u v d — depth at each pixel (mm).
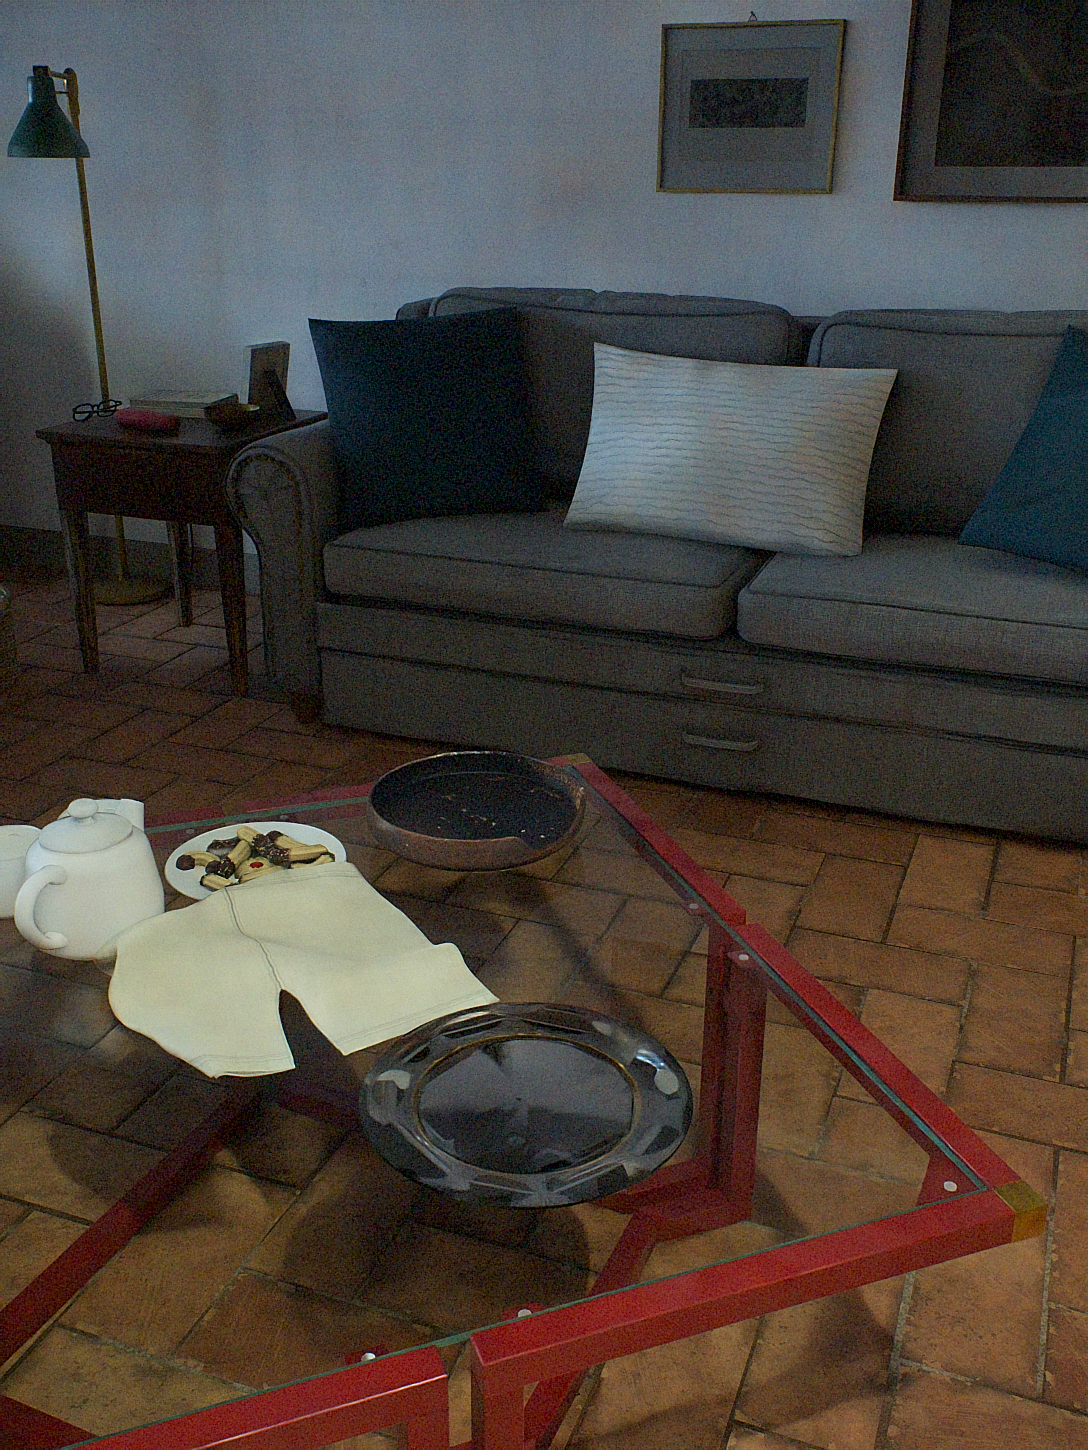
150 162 3585
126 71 3524
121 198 3649
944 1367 1443
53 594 3894
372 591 2792
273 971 1388
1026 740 2426
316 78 3355
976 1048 1950
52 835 1430
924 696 2462
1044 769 2436
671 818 2611
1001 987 2091
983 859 2467
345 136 3377
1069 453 2499
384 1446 1353
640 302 2931
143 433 3063
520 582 2664
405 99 3295
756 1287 1038
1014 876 2409
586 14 3088
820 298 3113
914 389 2731
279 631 2923
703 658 2591
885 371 2715
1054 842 2527
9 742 2931
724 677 2587
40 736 2961
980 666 2410
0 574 4072
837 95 2948
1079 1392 1416
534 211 3275
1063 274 2926
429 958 1415
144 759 2852
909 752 2514
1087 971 2133
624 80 3106
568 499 3082
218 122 3482
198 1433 919
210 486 2999
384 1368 967
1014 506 2522
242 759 2854
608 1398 1405
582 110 3160
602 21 3081
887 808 2567
